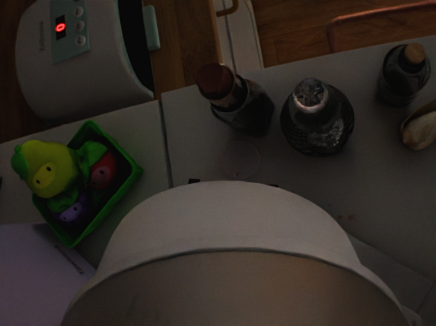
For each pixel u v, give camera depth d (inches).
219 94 10.53
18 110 24.73
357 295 2.27
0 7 26.20
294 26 45.56
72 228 15.61
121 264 2.62
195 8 21.63
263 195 4.18
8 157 18.79
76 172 14.68
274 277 2.21
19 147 13.32
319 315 1.99
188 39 21.60
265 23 46.56
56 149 13.88
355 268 2.58
